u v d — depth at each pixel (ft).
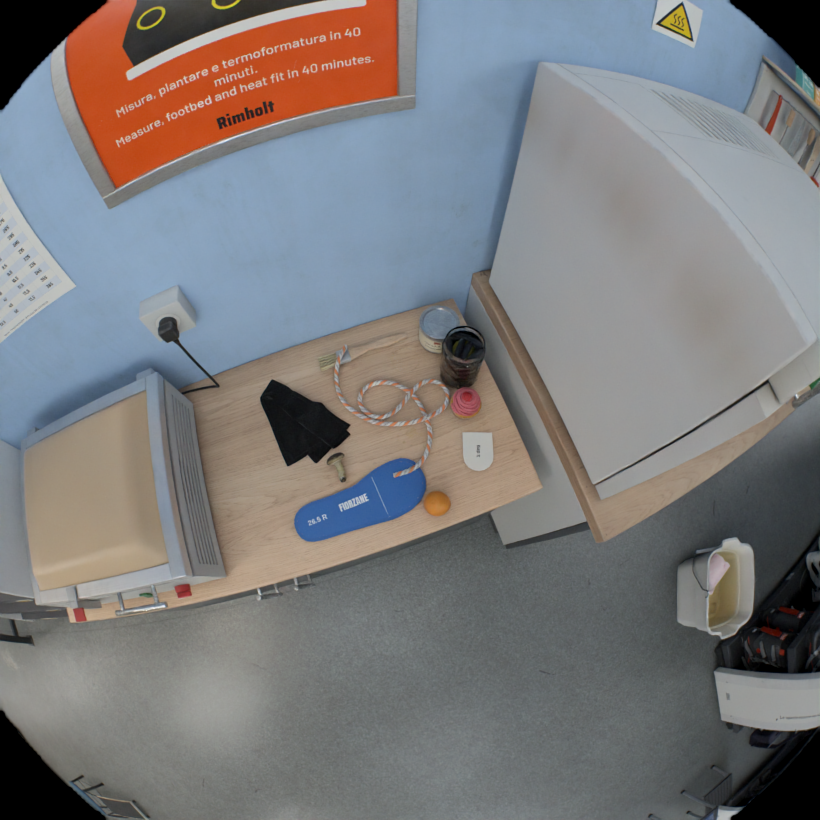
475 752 3.924
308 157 1.632
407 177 1.961
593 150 1.302
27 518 1.709
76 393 2.292
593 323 1.816
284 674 4.304
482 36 1.229
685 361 1.294
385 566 4.913
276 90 1.221
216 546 2.349
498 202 2.351
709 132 1.171
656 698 4.080
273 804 3.381
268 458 2.665
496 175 2.126
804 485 5.255
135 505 1.843
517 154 2.004
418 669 4.407
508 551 5.002
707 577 3.982
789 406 2.615
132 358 2.319
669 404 1.456
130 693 3.871
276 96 1.249
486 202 2.322
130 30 0.560
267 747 3.831
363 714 4.140
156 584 1.813
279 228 1.969
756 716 2.760
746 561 4.142
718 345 1.104
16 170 0.743
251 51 0.995
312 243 2.166
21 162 0.734
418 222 2.312
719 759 3.270
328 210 1.989
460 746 3.966
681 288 1.190
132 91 0.873
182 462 2.286
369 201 2.033
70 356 1.971
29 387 1.934
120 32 0.529
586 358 1.981
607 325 1.713
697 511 5.165
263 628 4.531
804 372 0.829
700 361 1.215
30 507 1.739
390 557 4.958
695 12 0.814
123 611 1.703
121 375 2.404
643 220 1.235
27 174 0.826
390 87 1.395
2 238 0.968
